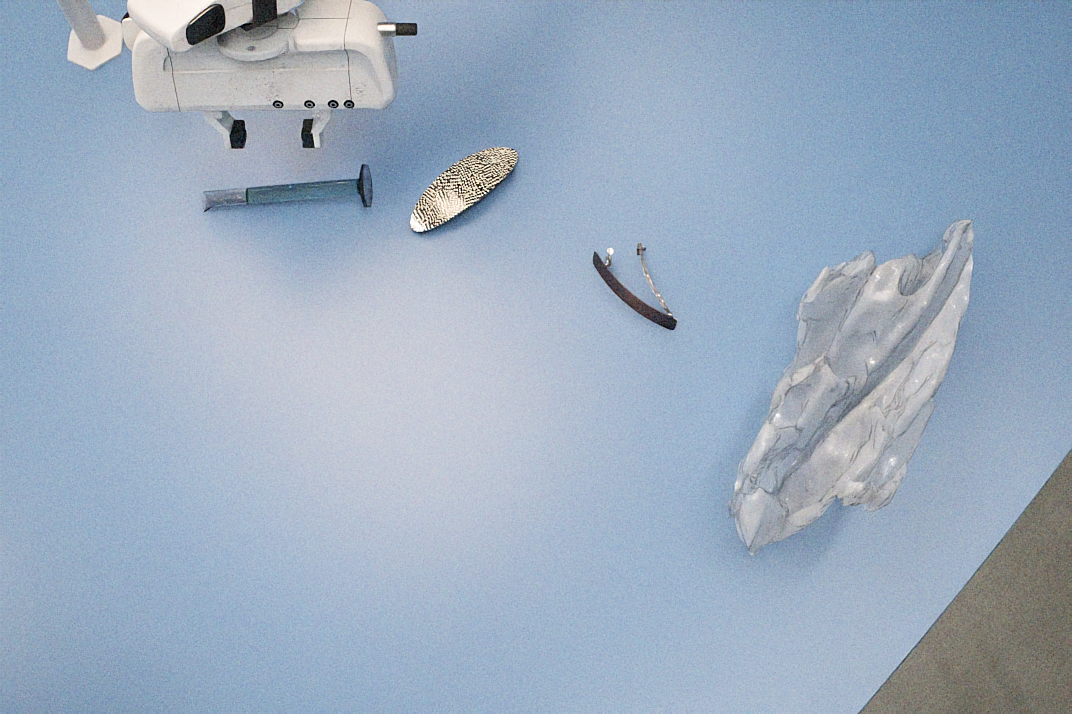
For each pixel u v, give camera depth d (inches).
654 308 39.98
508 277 41.25
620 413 39.73
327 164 42.66
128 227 42.02
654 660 37.26
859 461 39.14
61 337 40.76
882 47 44.00
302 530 38.63
